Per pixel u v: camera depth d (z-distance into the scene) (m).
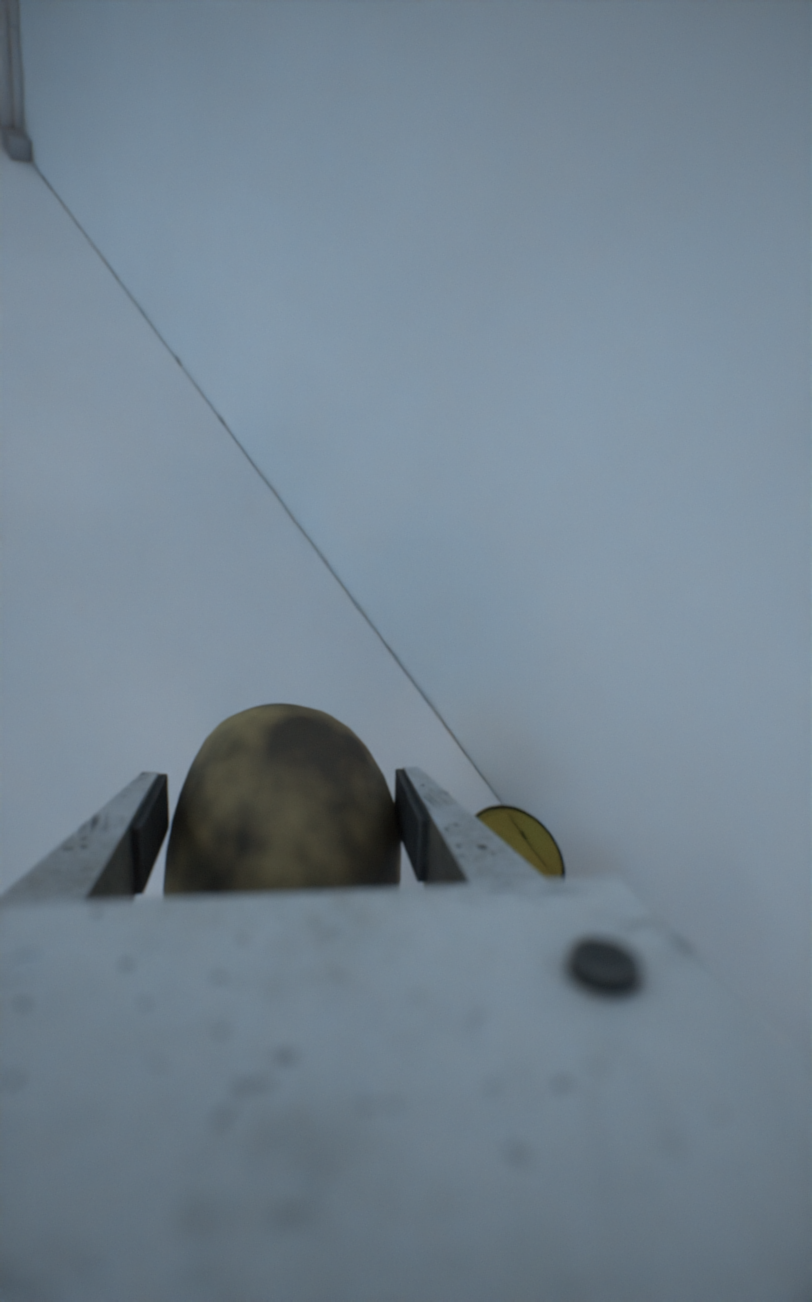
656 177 0.347
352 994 0.053
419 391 0.514
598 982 0.054
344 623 0.633
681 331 0.359
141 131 0.703
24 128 0.923
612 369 0.394
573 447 0.428
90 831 0.126
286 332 0.616
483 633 0.536
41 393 0.668
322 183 0.528
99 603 0.547
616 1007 0.052
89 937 0.060
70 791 0.451
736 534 0.367
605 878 0.073
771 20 0.295
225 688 0.543
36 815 0.434
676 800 0.444
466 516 0.514
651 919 0.065
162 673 0.530
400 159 0.465
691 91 0.325
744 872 0.421
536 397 0.438
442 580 0.554
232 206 0.623
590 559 0.442
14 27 0.844
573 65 0.362
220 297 0.680
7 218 0.830
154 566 0.591
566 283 0.400
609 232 0.372
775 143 0.306
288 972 0.056
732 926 0.438
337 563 0.658
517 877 0.111
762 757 0.391
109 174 0.781
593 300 0.390
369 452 0.577
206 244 0.672
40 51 0.822
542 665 0.499
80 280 0.809
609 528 0.425
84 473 0.626
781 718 0.377
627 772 0.468
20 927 0.061
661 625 0.417
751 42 0.302
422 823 0.140
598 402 0.406
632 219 0.361
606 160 0.363
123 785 0.466
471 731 0.580
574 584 0.457
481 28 0.395
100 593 0.553
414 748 0.576
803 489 0.336
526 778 0.545
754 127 0.310
